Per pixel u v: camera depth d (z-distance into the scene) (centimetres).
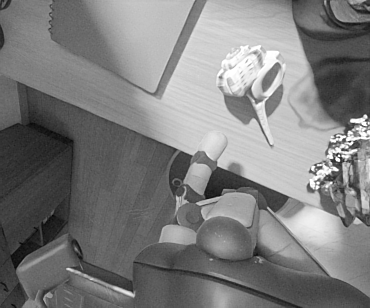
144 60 22.1
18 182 94.0
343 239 108.9
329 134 21.2
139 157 124.4
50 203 128.1
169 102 24.9
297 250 9.5
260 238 10.1
